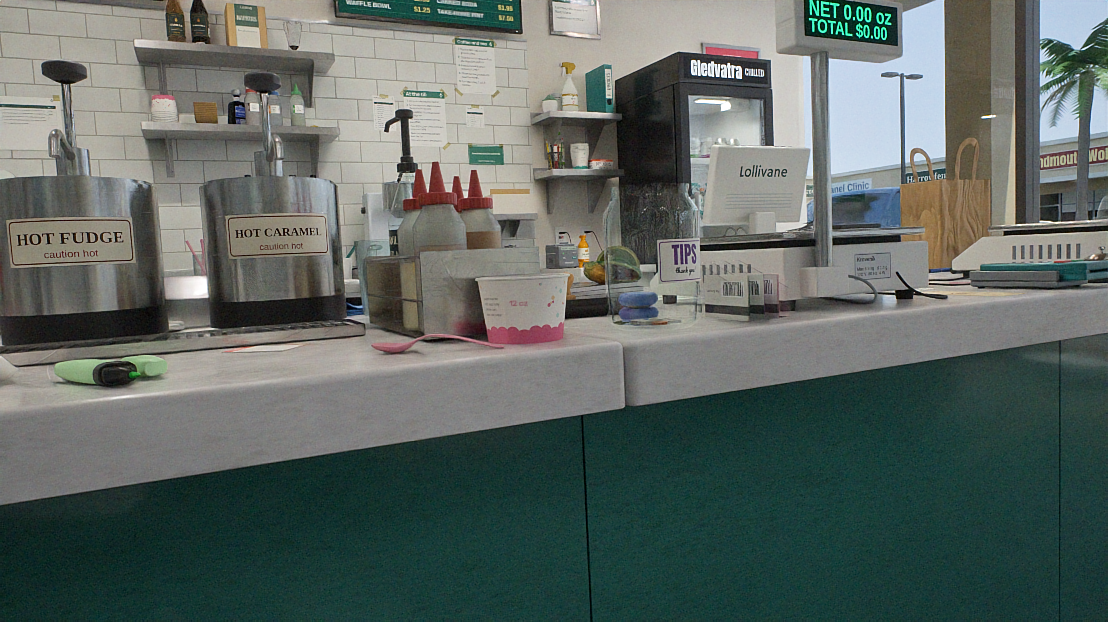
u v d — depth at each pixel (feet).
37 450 1.787
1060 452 4.231
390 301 3.669
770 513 3.295
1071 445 4.274
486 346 2.559
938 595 3.821
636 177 13.272
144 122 9.826
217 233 3.363
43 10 9.948
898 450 3.639
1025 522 4.116
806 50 3.150
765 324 2.829
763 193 5.661
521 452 2.747
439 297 2.769
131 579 2.207
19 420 1.769
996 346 3.365
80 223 3.019
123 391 1.953
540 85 13.179
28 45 9.890
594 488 2.892
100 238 3.064
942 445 3.781
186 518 2.264
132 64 10.425
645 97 12.821
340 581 2.477
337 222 3.631
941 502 3.798
